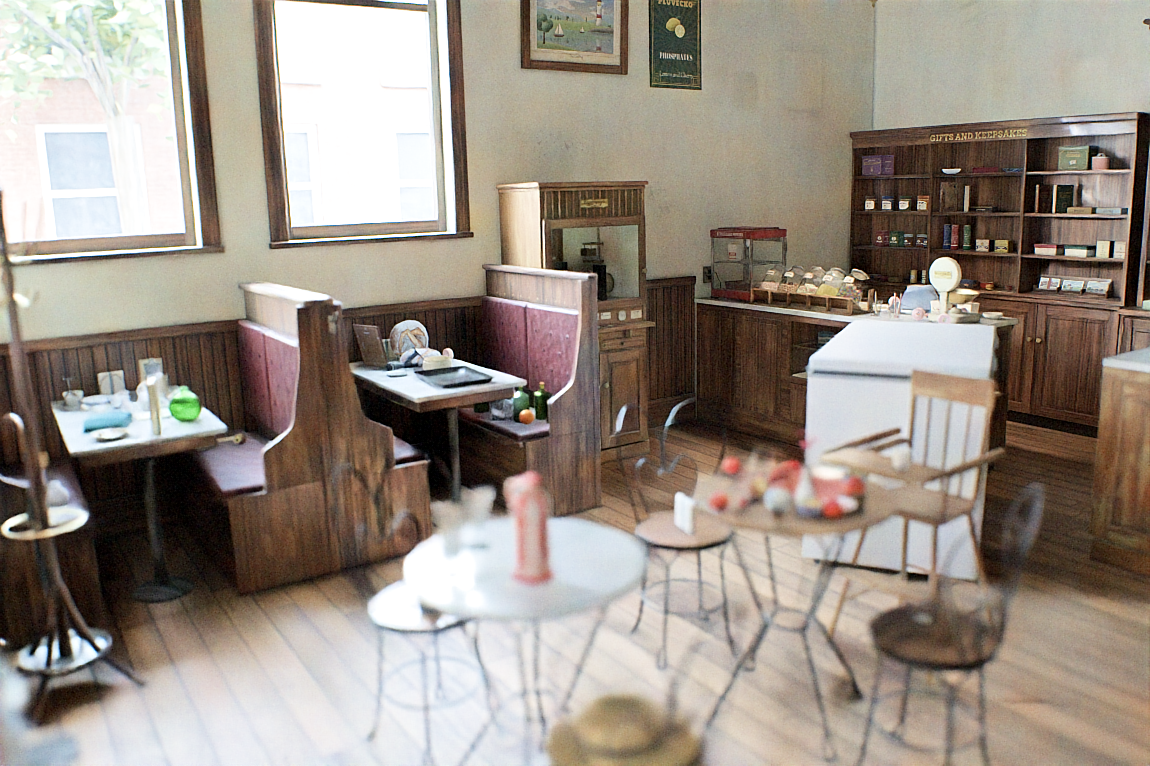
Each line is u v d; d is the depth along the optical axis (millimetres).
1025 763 2578
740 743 2744
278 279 4885
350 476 4071
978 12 6429
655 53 6025
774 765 2629
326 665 3277
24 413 2911
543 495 2161
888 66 7133
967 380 3140
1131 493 3799
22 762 1359
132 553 4376
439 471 5501
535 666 2487
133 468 4613
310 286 4990
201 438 3755
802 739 2751
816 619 2859
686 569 4048
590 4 5656
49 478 4014
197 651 3392
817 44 6853
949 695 2323
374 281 5192
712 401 6547
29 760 1625
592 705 2013
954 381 3181
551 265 5240
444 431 5360
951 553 2153
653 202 6214
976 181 6613
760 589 3819
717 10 6266
